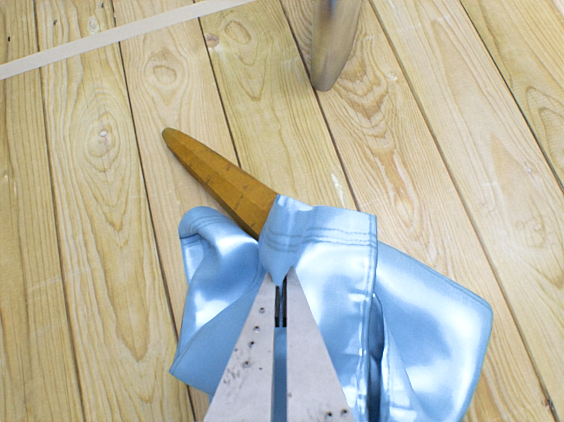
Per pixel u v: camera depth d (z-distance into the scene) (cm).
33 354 21.4
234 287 20.8
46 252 23.0
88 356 21.2
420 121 23.8
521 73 24.2
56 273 22.6
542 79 24.0
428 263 21.4
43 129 25.4
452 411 17.8
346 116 24.2
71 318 21.8
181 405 20.2
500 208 21.9
